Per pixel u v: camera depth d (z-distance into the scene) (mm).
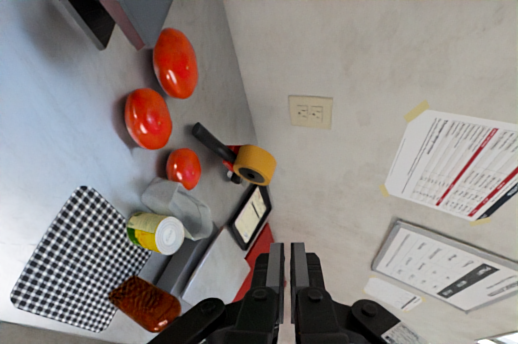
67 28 190
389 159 431
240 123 480
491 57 222
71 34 195
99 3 186
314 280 84
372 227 671
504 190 348
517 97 239
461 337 938
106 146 290
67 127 240
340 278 1170
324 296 70
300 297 72
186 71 279
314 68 339
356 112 377
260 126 521
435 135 338
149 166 366
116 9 150
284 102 429
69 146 253
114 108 270
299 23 288
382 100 335
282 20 293
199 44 307
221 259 562
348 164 503
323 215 757
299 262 86
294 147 537
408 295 911
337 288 1319
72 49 202
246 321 69
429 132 340
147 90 264
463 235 490
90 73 227
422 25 230
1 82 175
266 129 522
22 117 202
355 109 373
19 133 207
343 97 363
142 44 176
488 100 259
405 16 230
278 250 93
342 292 1330
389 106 338
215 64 348
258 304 72
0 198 222
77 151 264
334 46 296
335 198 644
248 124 502
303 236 976
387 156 428
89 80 230
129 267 449
